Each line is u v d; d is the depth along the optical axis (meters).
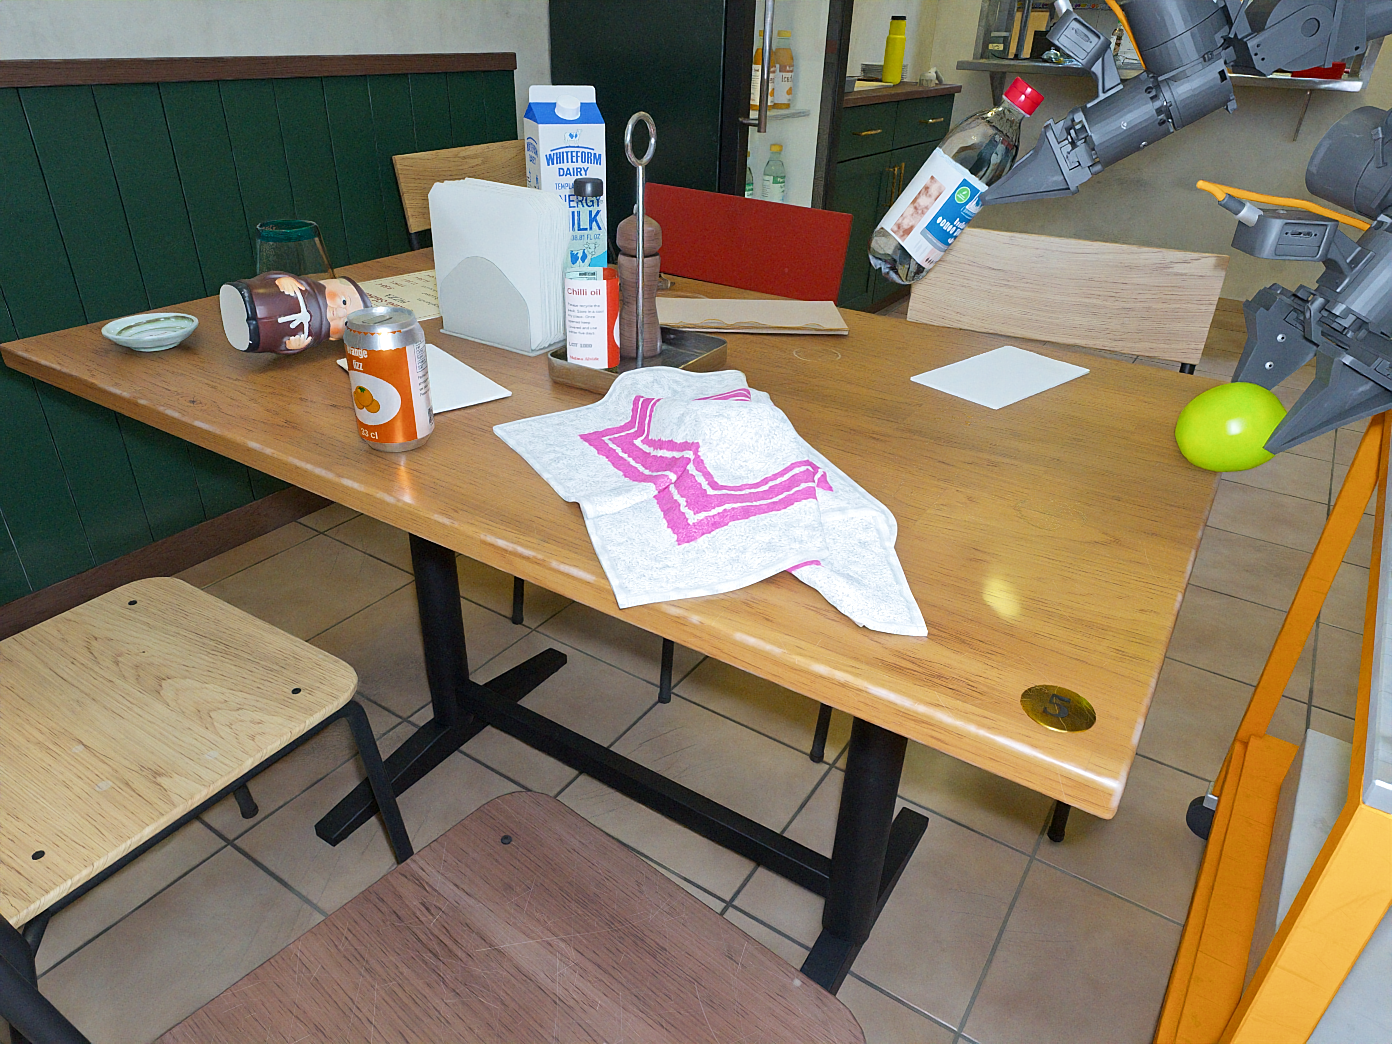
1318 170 0.635
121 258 1.711
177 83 1.703
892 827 1.376
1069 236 4.609
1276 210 0.613
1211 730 1.643
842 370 1.029
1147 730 1.638
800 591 0.628
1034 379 1.012
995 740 0.507
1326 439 2.850
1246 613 1.979
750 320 1.148
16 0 1.475
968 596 0.629
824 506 0.700
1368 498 1.110
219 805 1.422
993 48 4.307
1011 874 1.351
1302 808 1.047
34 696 0.951
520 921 0.733
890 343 1.121
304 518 2.223
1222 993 0.952
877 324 1.190
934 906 1.298
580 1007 0.671
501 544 0.677
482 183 1.039
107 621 1.069
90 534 1.813
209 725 0.920
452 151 2.188
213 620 1.077
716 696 1.686
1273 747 1.284
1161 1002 1.180
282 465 0.798
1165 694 1.728
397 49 2.079
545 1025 0.658
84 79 1.567
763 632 0.585
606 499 0.705
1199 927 1.040
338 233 2.080
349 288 1.023
